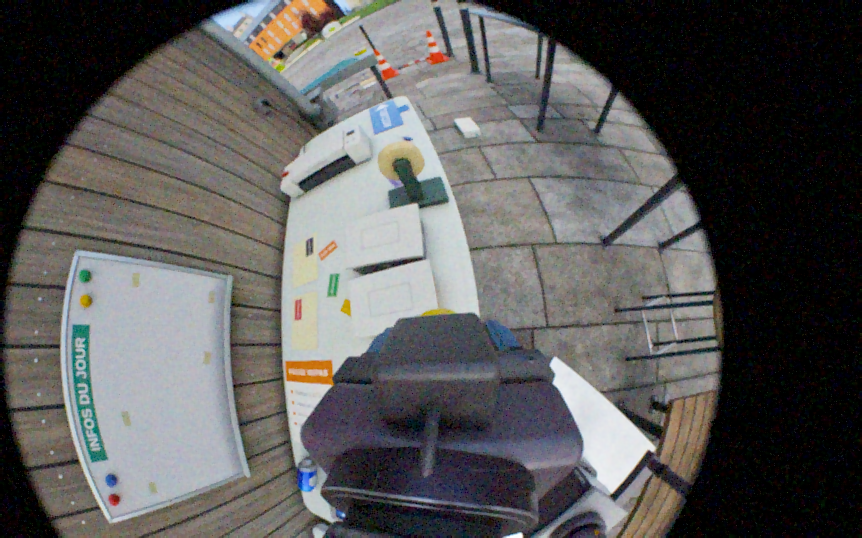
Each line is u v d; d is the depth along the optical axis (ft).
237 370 1.655
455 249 1.183
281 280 2.212
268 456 1.818
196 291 1.264
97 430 0.430
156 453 0.804
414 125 1.226
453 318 0.194
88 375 0.442
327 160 1.507
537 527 0.596
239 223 1.611
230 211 1.487
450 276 1.213
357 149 1.349
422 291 1.083
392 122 1.335
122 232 0.599
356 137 1.254
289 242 2.064
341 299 1.664
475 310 1.136
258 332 1.902
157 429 0.867
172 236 1.009
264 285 1.973
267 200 1.896
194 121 0.716
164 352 1.015
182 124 0.631
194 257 1.248
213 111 0.824
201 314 1.317
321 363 1.774
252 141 1.469
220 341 1.481
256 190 1.725
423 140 1.206
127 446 0.609
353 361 0.311
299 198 2.031
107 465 0.417
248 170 1.555
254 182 1.674
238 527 1.226
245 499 1.419
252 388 1.786
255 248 1.835
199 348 1.296
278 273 2.148
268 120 1.555
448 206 1.179
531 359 0.190
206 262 1.351
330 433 0.185
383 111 1.380
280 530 1.650
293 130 2.047
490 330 0.328
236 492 1.360
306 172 1.648
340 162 1.525
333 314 1.707
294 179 1.729
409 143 0.766
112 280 0.597
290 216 2.094
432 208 1.243
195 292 1.256
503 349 0.265
